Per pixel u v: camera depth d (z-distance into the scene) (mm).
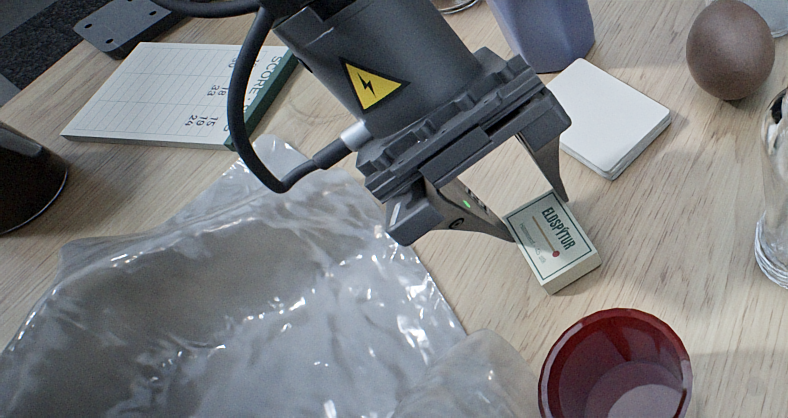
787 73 414
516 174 390
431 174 230
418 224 234
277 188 250
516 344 326
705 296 330
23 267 391
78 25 516
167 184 418
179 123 438
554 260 332
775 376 302
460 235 369
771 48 374
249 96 446
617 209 367
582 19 421
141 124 442
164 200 410
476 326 334
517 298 341
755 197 362
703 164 379
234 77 206
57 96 483
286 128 436
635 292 336
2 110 480
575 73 417
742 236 348
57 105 476
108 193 419
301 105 447
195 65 473
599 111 395
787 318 318
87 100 476
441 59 242
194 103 449
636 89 421
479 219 299
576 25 416
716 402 298
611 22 462
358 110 242
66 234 402
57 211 415
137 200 412
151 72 474
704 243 348
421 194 244
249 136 434
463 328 335
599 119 391
